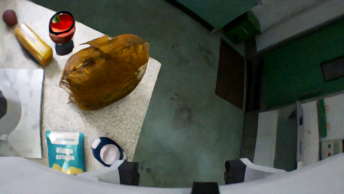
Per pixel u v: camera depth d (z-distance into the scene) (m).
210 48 2.015
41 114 0.376
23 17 0.362
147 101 0.589
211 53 2.000
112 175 0.078
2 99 0.223
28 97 0.347
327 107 1.033
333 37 1.139
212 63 1.962
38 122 0.354
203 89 1.775
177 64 1.657
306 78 1.443
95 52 0.281
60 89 0.428
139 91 0.581
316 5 1.356
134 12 1.515
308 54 1.476
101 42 0.285
